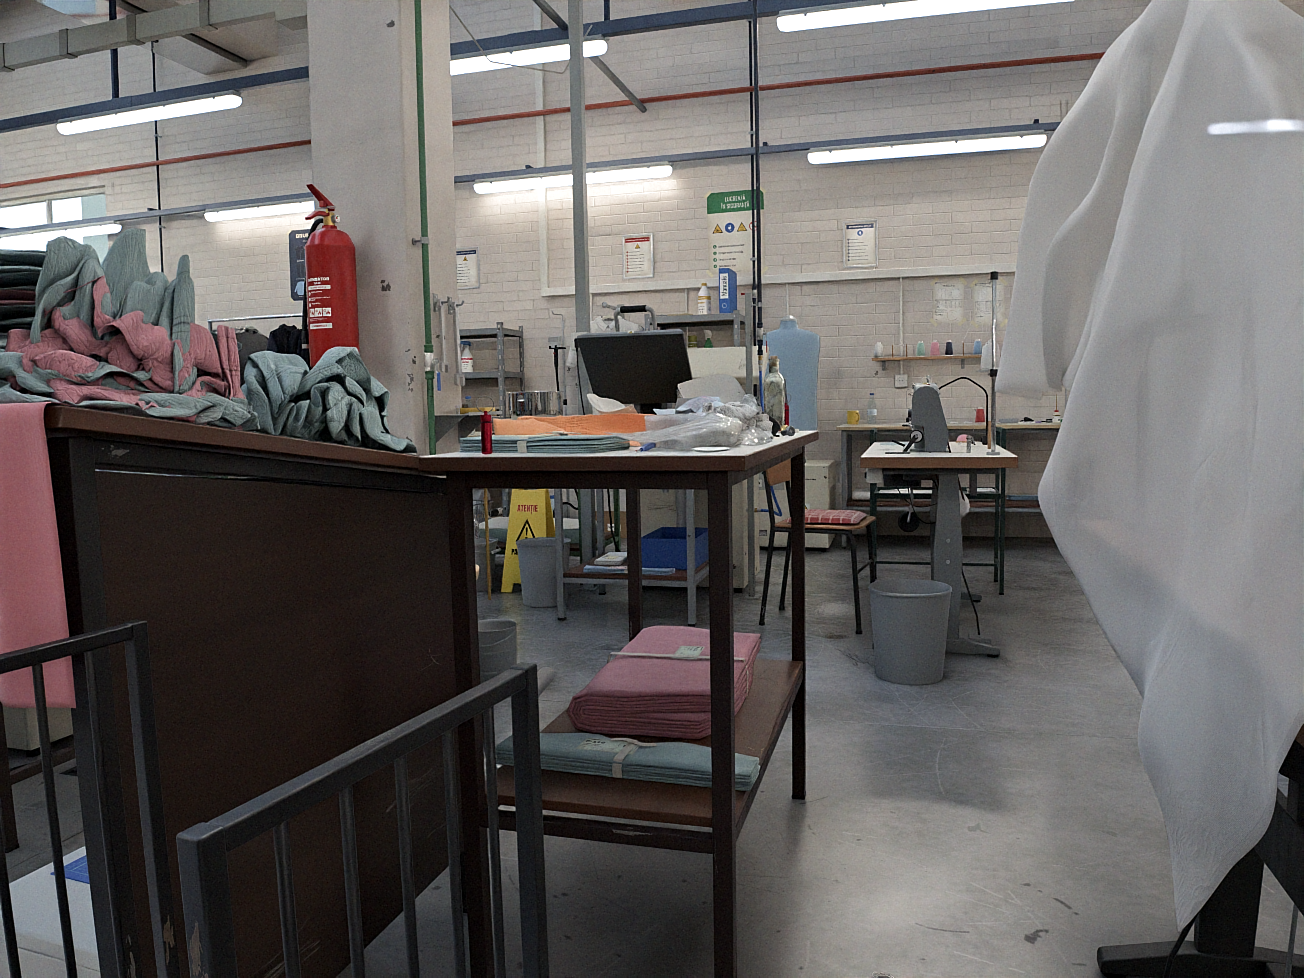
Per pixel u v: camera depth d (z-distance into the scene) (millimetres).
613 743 1621
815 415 6120
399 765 554
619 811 1430
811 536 5962
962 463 3325
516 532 4885
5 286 1109
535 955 702
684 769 1508
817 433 2196
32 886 1363
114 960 951
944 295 6391
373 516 1440
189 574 1067
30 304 1091
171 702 1039
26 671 888
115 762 952
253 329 7414
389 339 2913
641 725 1737
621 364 4292
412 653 1554
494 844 652
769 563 4003
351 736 1382
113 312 1039
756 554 5059
